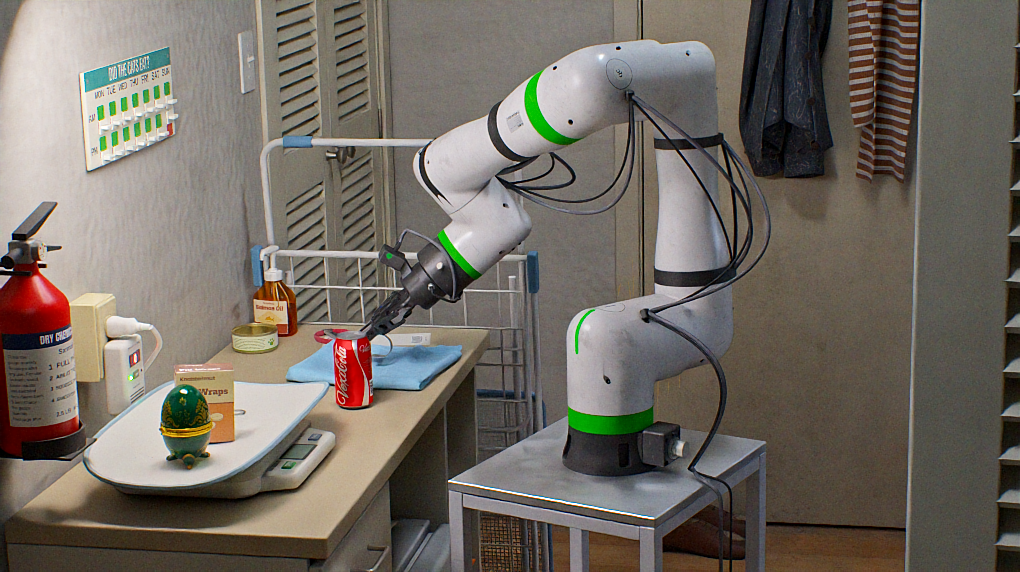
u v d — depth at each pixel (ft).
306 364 10.784
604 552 15.106
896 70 14.354
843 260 14.940
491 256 10.559
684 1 14.692
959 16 3.416
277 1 12.612
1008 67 3.412
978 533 3.632
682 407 15.484
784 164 14.643
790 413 15.322
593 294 15.364
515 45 14.996
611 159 15.068
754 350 15.254
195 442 8.692
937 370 3.580
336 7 13.845
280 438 8.802
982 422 3.579
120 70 9.796
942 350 3.569
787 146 14.596
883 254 14.868
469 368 11.139
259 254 11.845
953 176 3.486
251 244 12.022
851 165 14.749
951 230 3.511
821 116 14.217
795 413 15.314
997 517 3.615
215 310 11.393
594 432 9.574
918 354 3.584
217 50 11.320
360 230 14.635
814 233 14.933
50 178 9.073
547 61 14.978
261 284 11.907
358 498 8.789
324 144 11.586
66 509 8.712
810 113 14.161
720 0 14.638
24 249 8.261
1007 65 3.411
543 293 15.443
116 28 9.814
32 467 8.953
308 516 8.550
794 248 14.992
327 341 11.428
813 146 14.209
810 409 15.282
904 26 14.111
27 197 8.832
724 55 14.733
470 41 15.057
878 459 15.274
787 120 14.164
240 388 9.941
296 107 12.951
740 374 15.324
